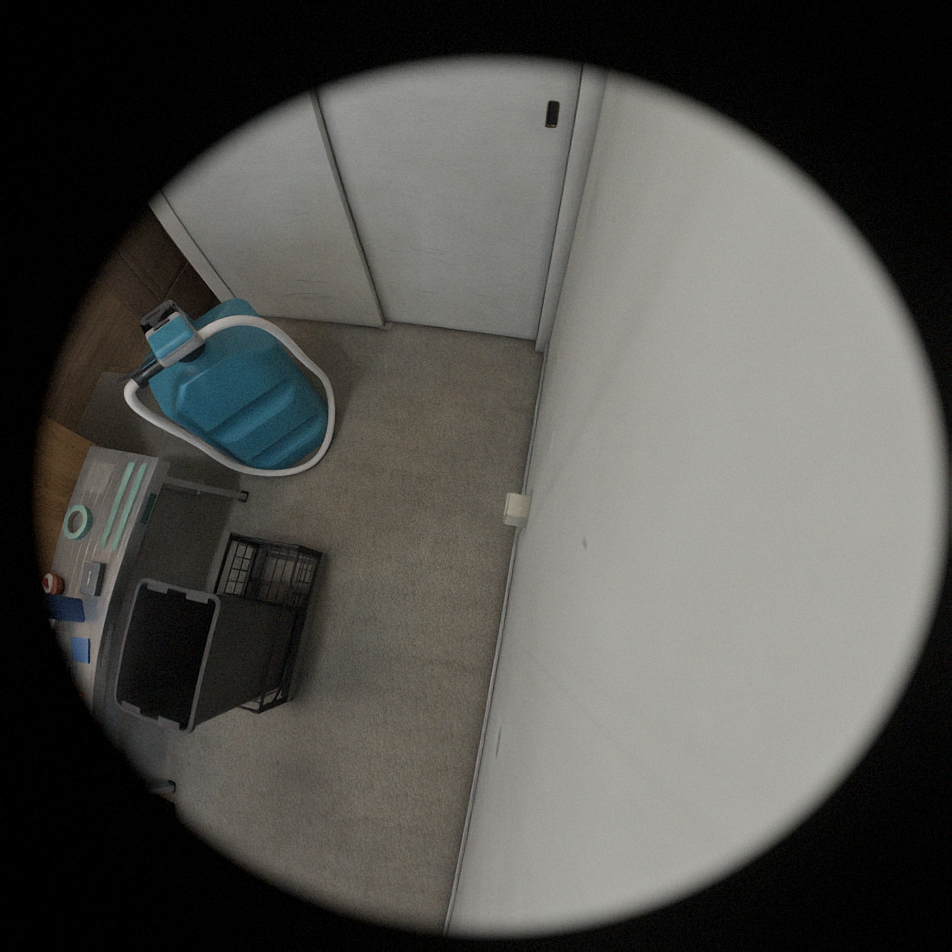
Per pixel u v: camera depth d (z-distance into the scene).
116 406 1.721
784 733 0.077
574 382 0.578
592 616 0.259
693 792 0.104
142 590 0.929
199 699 0.850
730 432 0.126
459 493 1.606
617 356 0.317
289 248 1.417
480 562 1.526
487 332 1.814
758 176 0.117
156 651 0.983
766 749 0.081
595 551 0.282
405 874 1.196
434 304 1.689
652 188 0.269
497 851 0.459
